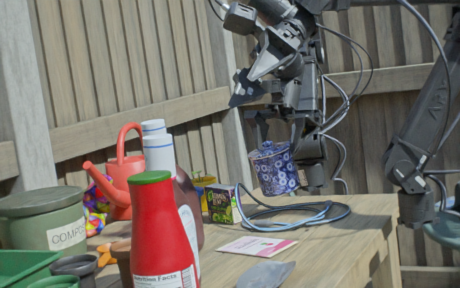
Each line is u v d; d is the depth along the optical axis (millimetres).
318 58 1614
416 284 2123
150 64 1942
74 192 1236
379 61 2093
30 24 1523
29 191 1310
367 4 1086
